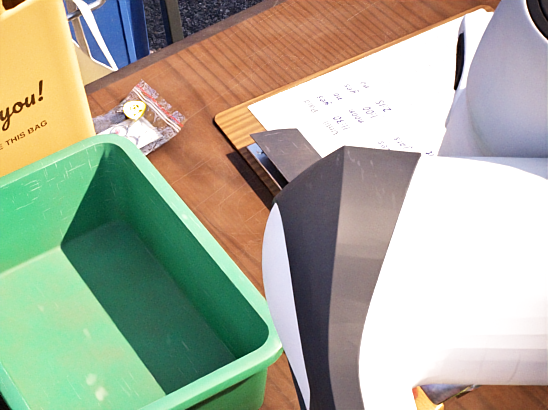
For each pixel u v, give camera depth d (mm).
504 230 530
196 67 1474
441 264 527
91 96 1464
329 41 1475
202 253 1185
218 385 1088
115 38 2229
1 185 1253
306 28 1492
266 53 1475
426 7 1491
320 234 534
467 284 527
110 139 1274
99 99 1460
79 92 1297
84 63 1786
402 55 1442
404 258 528
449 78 1412
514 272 526
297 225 544
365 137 1373
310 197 546
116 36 2227
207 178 1369
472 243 529
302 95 1421
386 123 1382
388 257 528
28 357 1248
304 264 536
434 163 556
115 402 1206
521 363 542
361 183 540
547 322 529
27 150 1306
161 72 1475
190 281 1244
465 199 537
